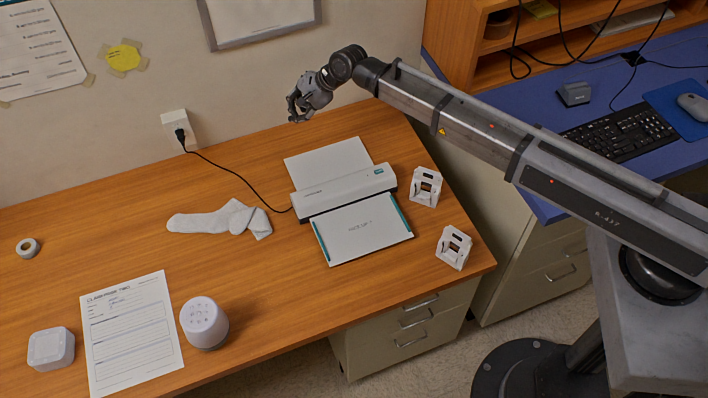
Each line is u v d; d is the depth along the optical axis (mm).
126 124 1491
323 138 1691
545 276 1807
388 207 1514
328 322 1349
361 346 1632
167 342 1321
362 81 1194
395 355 1848
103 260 1451
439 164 1879
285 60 1532
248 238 1487
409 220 1518
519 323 2121
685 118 1511
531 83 1597
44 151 1455
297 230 1501
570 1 1543
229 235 1493
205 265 1441
